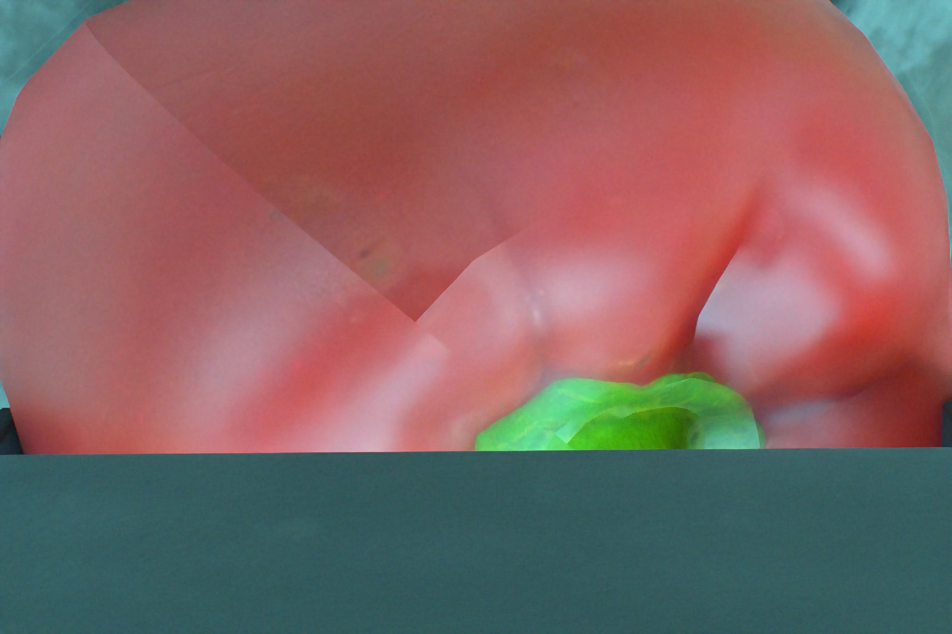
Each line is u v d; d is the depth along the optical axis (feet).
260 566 0.377
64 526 0.398
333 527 0.397
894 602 0.358
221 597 0.363
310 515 0.403
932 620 0.350
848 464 0.431
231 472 0.429
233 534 0.393
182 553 0.384
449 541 0.389
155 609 0.358
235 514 0.404
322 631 0.348
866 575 0.370
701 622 0.350
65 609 0.358
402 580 0.370
